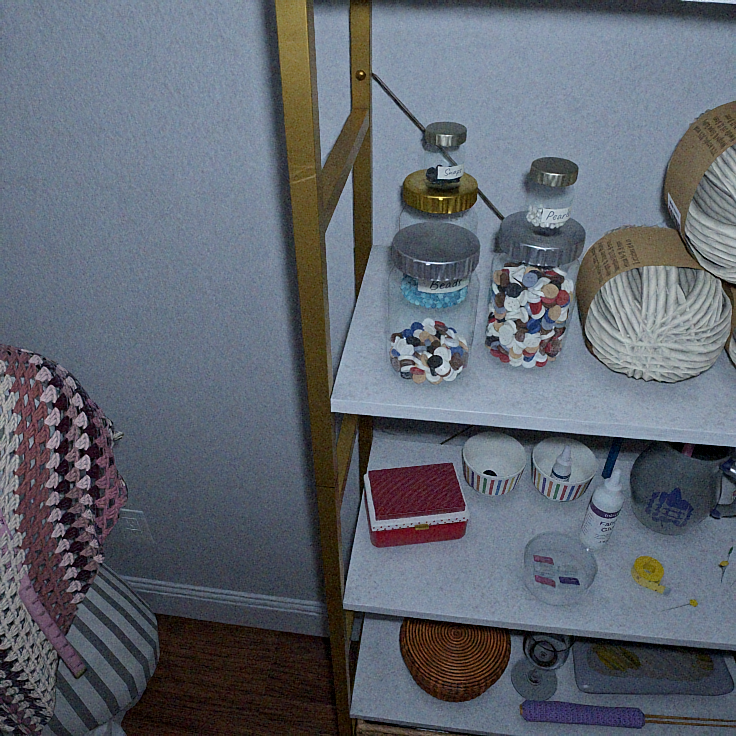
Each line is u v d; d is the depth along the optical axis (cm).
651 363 54.4
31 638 70.0
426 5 67.3
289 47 39.2
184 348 103.1
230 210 86.2
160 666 147.7
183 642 152.4
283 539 132.6
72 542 70.4
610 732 97.4
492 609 78.2
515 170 77.3
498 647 98.2
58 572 69.9
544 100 71.7
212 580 147.1
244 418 111.3
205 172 83.2
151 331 101.8
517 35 67.9
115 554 146.2
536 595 79.6
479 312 68.1
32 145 84.0
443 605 78.8
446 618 78.3
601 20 65.7
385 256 77.6
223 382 106.6
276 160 80.8
